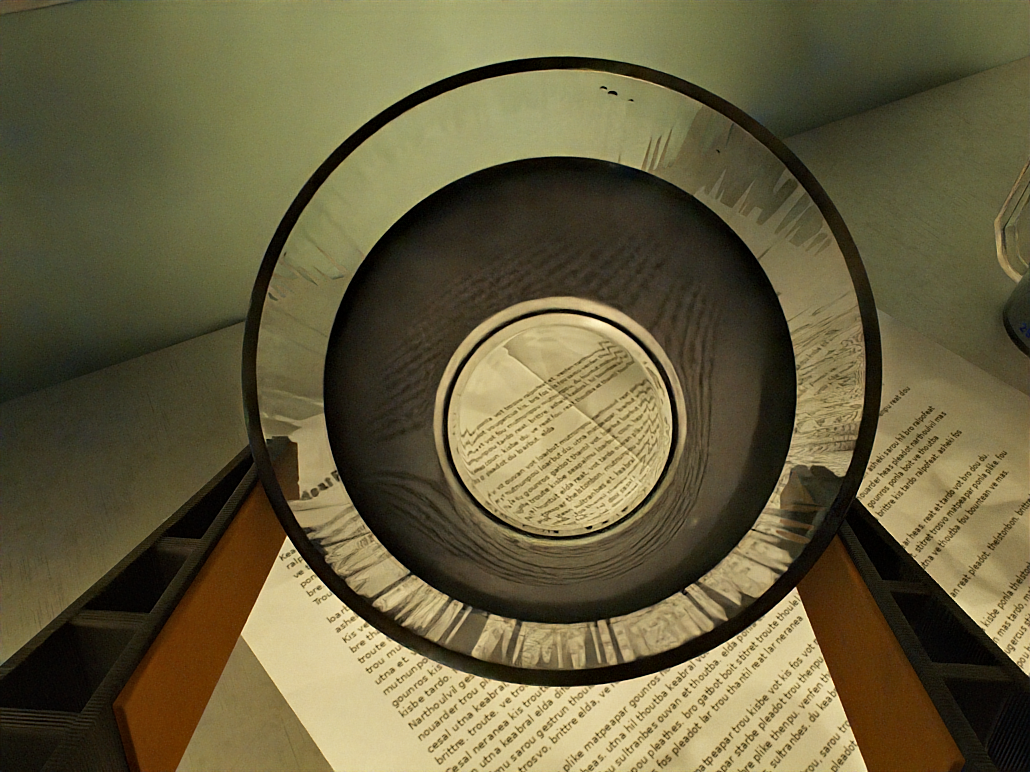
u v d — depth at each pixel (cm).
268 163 32.1
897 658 7.9
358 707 23.9
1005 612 26.2
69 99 26.9
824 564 9.9
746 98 44.0
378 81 32.1
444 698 24.1
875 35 45.9
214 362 33.4
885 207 41.4
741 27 40.2
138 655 7.4
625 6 35.8
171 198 31.1
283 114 31.1
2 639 25.2
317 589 26.5
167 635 7.8
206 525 10.0
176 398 32.0
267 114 30.7
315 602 26.1
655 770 22.8
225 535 9.3
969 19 49.4
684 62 39.8
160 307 34.1
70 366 33.8
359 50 30.9
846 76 47.1
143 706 7.3
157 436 30.7
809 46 43.7
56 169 28.2
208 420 31.3
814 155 44.7
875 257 38.6
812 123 48.5
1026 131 46.7
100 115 27.7
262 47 28.9
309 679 24.4
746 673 24.7
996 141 45.9
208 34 27.7
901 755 7.7
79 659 8.0
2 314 30.8
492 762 22.9
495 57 34.1
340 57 30.7
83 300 32.1
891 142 45.7
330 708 23.9
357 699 24.1
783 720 23.8
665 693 24.3
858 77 47.7
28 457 30.0
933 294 36.9
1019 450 30.7
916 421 31.7
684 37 38.7
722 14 39.0
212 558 8.9
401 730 23.5
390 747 23.1
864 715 8.5
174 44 27.4
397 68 32.2
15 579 26.6
